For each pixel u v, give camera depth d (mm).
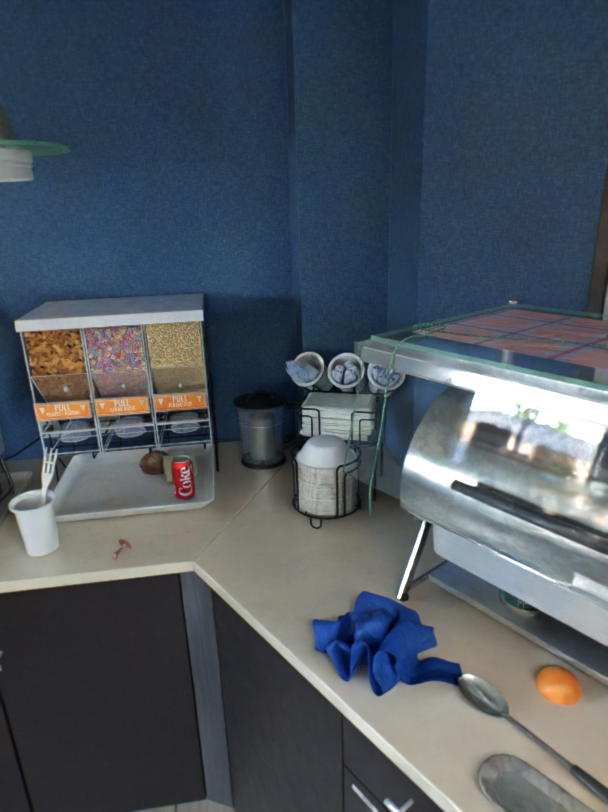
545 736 905
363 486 1715
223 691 1499
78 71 1637
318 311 1804
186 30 1642
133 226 1793
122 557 1408
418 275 1533
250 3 1642
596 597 688
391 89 1623
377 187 1705
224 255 1862
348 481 1485
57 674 1466
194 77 1683
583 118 1120
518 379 794
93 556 1416
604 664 1008
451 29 1294
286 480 1769
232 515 1580
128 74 1657
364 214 1726
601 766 854
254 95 1721
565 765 847
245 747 1468
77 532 1524
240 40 1669
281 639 1125
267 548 1424
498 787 828
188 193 1785
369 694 993
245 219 1834
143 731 1568
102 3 1592
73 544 1470
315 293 1784
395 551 1393
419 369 894
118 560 1396
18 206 1729
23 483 1783
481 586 1220
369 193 1708
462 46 1283
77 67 1633
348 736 1044
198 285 1881
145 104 1688
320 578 1303
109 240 1797
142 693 1525
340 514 1566
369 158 1675
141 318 1549
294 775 1270
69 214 1756
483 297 1391
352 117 1632
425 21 1349
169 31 1636
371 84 1611
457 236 1409
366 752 1008
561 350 855
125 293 1856
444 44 1316
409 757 878
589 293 1168
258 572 1332
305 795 1249
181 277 1865
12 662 1435
